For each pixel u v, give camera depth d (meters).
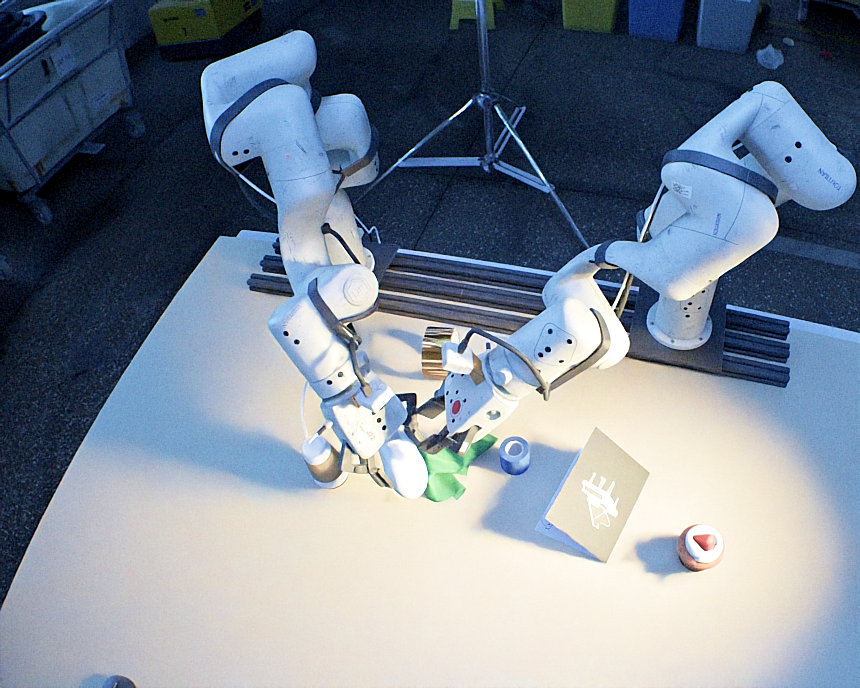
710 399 1.141
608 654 0.879
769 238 0.661
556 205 2.538
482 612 0.915
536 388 0.821
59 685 0.784
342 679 0.846
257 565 0.944
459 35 3.575
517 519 1.005
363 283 0.796
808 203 0.680
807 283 2.307
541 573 0.953
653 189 2.614
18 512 1.684
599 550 0.962
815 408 1.131
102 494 1.001
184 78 3.468
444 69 3.282
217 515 0.992
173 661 0.838
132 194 2.696
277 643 0.871
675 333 1.149
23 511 1.688
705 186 0.638
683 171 0.640
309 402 1.129
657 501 1.024
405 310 1.231
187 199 2.635
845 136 2.974
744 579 0.945
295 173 0.727
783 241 2.444
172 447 1.066
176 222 2.536
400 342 1.212
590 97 3.078
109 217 2.597
